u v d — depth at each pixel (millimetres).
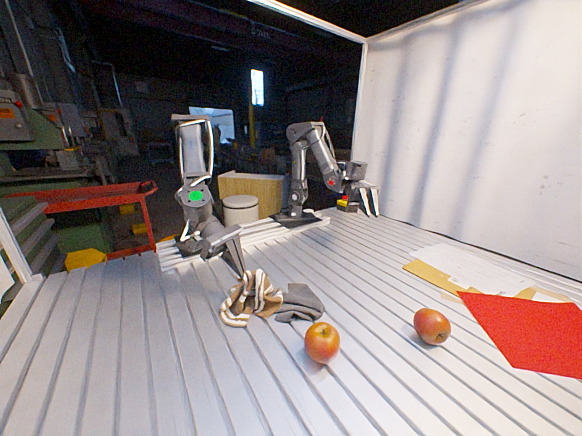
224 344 445
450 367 410
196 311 526
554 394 370
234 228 543
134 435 310
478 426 327
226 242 502
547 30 632
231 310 527
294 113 21467
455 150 870
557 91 646
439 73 873
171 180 6119
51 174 1879
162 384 373
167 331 472
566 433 326
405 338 472
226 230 526
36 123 1844
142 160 10046
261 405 347
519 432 322
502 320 513
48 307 528
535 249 738
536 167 710
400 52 977
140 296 569
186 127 614
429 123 933
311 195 3522
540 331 488
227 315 513
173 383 375
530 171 722
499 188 788
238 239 529
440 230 977
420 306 556
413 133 983
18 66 3623
